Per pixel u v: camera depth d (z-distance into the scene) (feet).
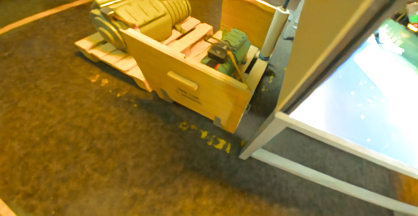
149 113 2.888
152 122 2.800
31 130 2.053
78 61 3.072
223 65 2.843
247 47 3.674
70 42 3.290
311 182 2.945
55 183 1.802
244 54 3.554
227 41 2.952
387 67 2.177
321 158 3.353
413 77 2.248
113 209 1.874
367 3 0.462
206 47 3.989
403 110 1.572
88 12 4.070
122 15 2.473
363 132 1.193
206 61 2.753
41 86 2.505
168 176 2.344
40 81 2.549
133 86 3.133
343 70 1.732
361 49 2.312
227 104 2.086
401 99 1.708
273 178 2.801
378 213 2.870
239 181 2.607
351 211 2.773
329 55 0.636
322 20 0.887
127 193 2.041
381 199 2.430
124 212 1.896
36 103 2.309
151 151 2.493
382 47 2.669
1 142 1.774
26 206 1.502
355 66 1.886
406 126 1.407
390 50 2.692
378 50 2.522
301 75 0.825
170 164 2.460
